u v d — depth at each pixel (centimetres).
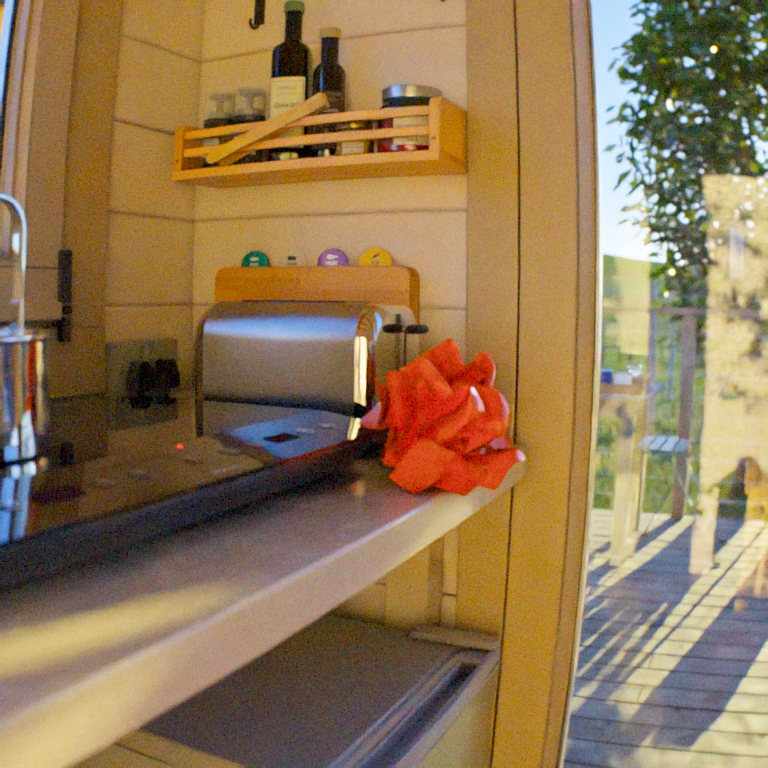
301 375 104.6
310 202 127.6
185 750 79.8
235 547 63.9
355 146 112.7
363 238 124.1
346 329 101.9
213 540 65.5
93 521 51.4
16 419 60.9
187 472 64.6
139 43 120.6
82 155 110.0
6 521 47.4
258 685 96.5
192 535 66.7
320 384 103.6
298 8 119.4
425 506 79.5
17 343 60.7
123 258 122.5
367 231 123.7
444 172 115.1
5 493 52.2
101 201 114.5
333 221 126.1
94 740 38.6
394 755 84.0
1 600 48.3
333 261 123.3
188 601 51.3
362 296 120.1
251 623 52.4
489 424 89.9
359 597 128.3
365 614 128.0
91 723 38.5
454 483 83.9
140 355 122.6
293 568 59.1
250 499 73.1
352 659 105.4
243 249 133.6
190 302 138.5
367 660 105.1
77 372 112.4
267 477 72.6
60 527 48.7
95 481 58.2
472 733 100.8
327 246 126.8
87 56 108.3
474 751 102.8
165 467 65.0
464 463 83.7
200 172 121.3
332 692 95.3
